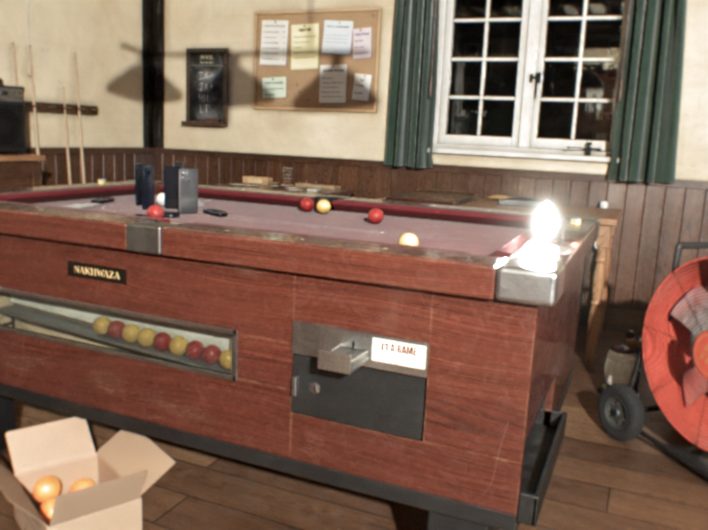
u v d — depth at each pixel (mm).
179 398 1692
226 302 1589
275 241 1477
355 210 2453
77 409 1839
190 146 5053
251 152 4851
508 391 1349
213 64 4836
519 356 1329
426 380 1422
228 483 2088
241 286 1565
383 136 4435
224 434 1653
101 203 2371
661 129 3749
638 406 2427
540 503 1412
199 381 1658
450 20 4233
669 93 3675
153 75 5074
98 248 1723
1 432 2174
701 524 1967
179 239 1578
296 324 1517
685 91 3694
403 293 1406
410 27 4194
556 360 1781
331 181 4635
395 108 4312
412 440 1451
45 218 1740
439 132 4373
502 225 2254
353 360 1387
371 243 1499
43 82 4198
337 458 1534
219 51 4791
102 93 4660
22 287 1857
